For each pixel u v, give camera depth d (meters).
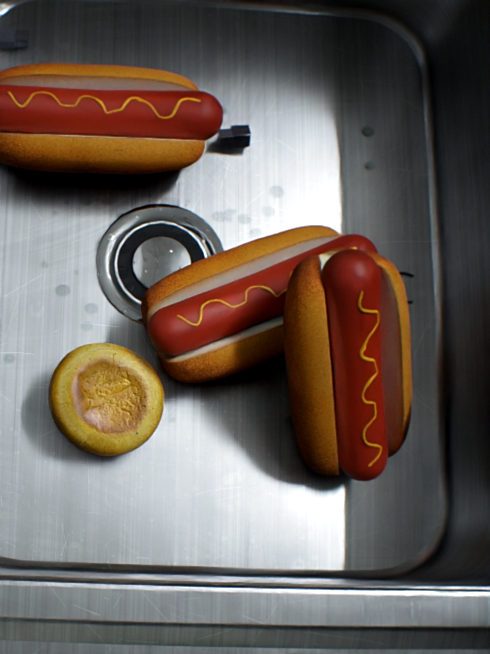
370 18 0.849
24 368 0.796
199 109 0.764
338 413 0.726
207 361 0.742
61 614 0.577
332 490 0.783
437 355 0.801
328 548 0.776
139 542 0.775
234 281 0.756
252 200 0.820
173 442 0.788
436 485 0.784
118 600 0.578
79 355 0.756
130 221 0.815
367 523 0.779
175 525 0.778
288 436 0.790
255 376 0.797
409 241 0.816
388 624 0.577
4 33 0.829
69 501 0.780
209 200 0.820
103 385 0.757
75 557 0.773
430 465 0.787
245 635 0.578
